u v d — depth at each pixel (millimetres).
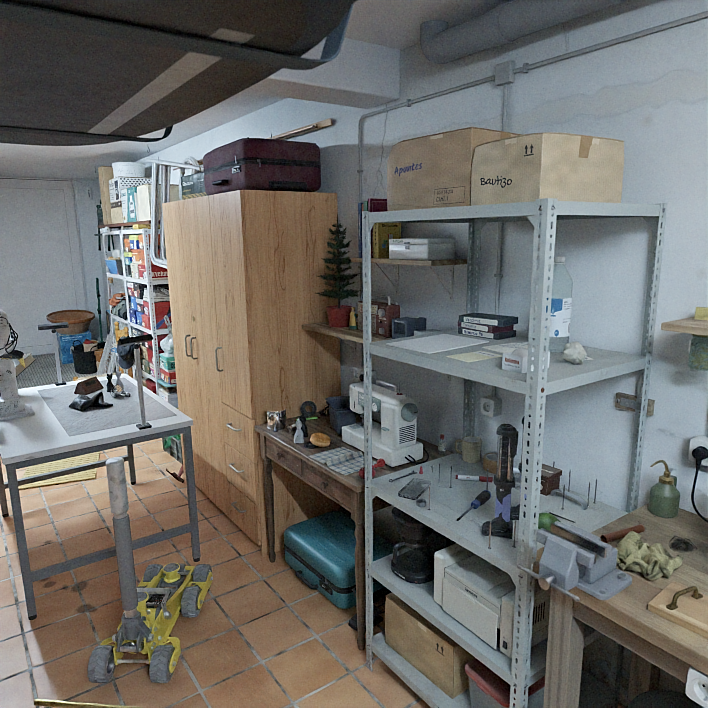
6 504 3557
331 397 2876
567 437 2039
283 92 2373
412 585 2060
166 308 4847
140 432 2741
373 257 2558
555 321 1777
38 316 7642
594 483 1973
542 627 1740
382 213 1836
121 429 2758
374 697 2136
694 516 1666
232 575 2917
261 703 2114
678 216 1635
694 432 1677
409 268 2620
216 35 664
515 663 1609
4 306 7398
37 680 2240
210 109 3584
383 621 2554
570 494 1925
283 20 623
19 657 2365
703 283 1604
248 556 3089
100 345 7659
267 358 2899
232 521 3471
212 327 3191
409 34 2289
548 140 1398
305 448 2570
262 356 2880
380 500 2300
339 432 2727
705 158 1558
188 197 3595
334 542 2806
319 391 3117
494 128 2124
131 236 4926
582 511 1872
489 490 2034
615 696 1966
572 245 1923
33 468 4281
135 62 762
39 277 7574
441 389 2549
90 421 2880
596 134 1803
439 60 2160
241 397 2981
